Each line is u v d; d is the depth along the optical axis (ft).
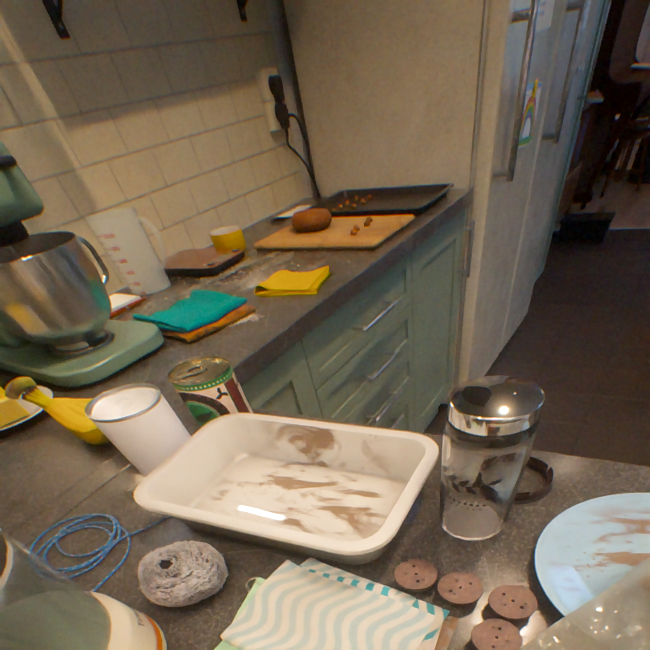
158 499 1.344
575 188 11.614
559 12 3.938
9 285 1.850
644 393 6.280
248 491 1.498
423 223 3.455
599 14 5.507
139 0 2.746
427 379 5.132
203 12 3.096
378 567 1.237
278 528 1.127
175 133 3.236
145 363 2.355
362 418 3.953
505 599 1.050
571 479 1.373
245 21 3.382
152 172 3.196
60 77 2.552
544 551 1.137
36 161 2.598
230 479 1.555
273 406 2.733
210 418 1.590
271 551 1.329
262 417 1.494
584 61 5.220
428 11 3.230
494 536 1.259
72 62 2.574
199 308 2.662
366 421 4.054
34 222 2.698
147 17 2.816
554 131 5.214
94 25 2.599
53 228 2.795
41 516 1.584
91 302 2.088
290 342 2.516
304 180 4.571
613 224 11.178
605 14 5.290
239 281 3.075
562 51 4.400
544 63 4.085
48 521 1.560
